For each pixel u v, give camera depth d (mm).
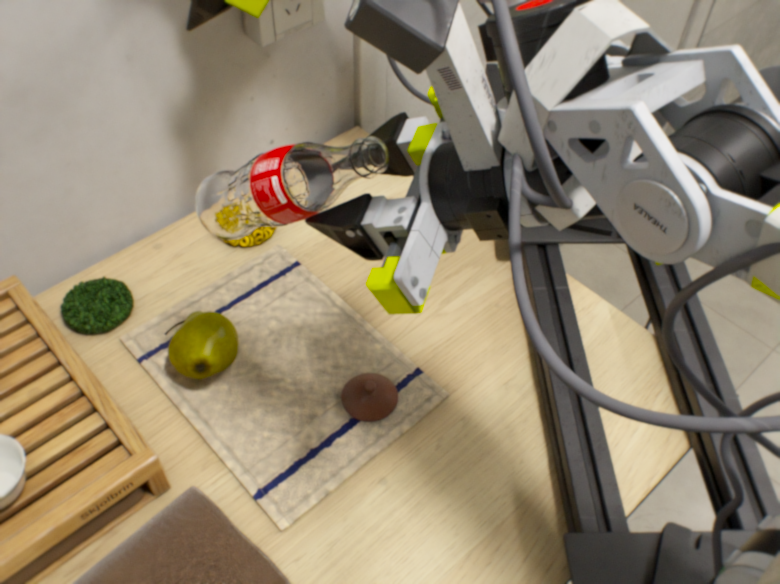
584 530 597
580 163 348
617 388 736
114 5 681
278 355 747
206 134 847
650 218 328
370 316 788
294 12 785
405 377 733
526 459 682
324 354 749
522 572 614
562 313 745
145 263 830
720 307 1755
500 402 722
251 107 870
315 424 696
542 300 755
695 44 1663
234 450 676
